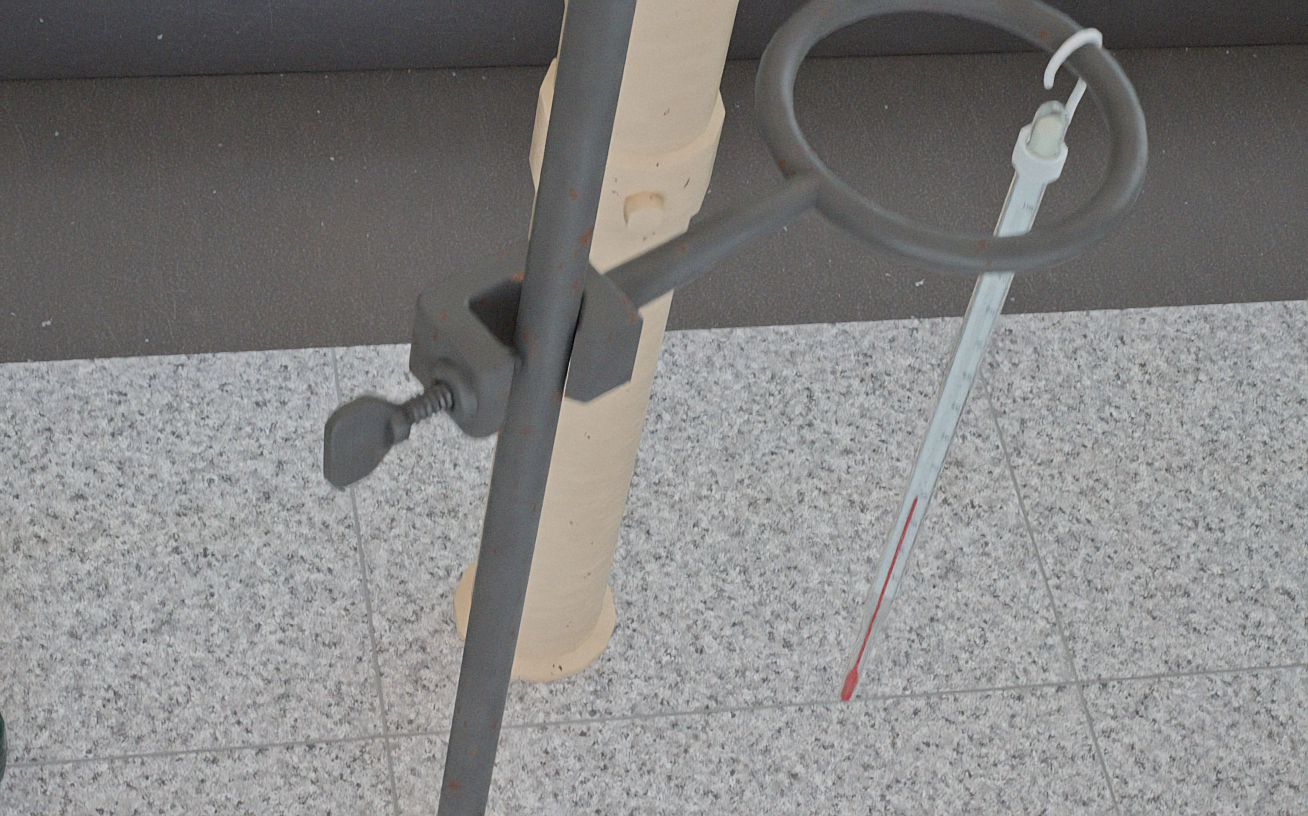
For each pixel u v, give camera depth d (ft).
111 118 4.917
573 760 3.863
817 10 2.057
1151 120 5.261
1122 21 5.304
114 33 4.890
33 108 4.907
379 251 4.812
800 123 5.134
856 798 3.886
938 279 4.944
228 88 4.997
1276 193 5.186
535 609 3.838
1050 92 5.271
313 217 4.839
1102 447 4.330
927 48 5.271
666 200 3.202
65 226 4.753
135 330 4.637
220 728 3.820
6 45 4.869
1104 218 1.970
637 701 3.935
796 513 4.173
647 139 3.127
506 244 4.860
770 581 4.091
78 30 4.870
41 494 4.015
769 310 4.847
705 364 4.326
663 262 1.910
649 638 4.002
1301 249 5.107
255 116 4.965
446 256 4.825
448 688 3.907
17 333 4.600
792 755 3.915
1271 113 5.316
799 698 3.974
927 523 4.194
